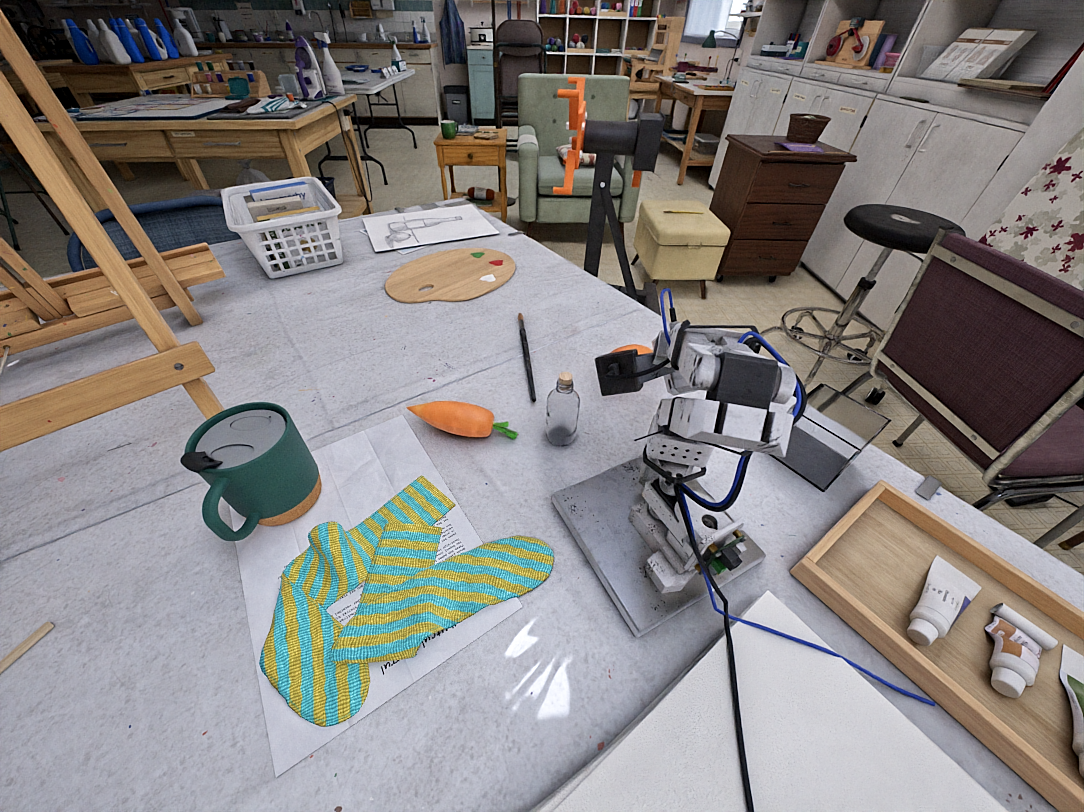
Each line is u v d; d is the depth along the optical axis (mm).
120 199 495
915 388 970
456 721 301
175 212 981
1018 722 298
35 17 5080
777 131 2730
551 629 349
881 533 413
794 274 2498
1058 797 263
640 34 5551
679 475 362
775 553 403
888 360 1034
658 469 350
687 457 351
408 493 442
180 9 4793
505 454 489
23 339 561
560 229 2953
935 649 335
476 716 303
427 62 5255
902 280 1851
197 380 430
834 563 389
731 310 2161
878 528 417
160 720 296
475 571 380
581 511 416
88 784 269
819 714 287
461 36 5481
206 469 334
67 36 3010
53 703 301
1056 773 262
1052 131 1281
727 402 218
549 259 890
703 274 2125
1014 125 1402
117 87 3200
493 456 486
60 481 446
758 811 250
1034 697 310
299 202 780
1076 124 1222
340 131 2227
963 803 252
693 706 290
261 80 2155
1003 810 250
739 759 269
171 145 1736
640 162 1434
